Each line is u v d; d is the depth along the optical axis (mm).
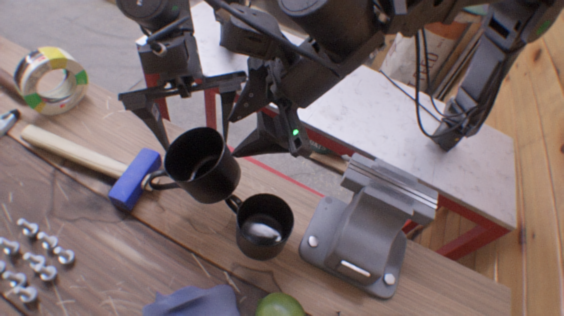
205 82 392
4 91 569
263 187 538
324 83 291
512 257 599
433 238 1025
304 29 242
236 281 436
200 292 413
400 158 641
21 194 451
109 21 2235
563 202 523
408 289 469
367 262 412
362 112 708
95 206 464
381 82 793
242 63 744
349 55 259
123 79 1877
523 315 494
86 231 439
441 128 663
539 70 801
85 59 1937
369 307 443
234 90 372
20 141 508
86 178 490
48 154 503
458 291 478
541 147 661
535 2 341
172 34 351
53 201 456
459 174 643
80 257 415
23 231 418
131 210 472
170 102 1822
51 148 480
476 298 475
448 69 1880
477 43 1378
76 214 451
